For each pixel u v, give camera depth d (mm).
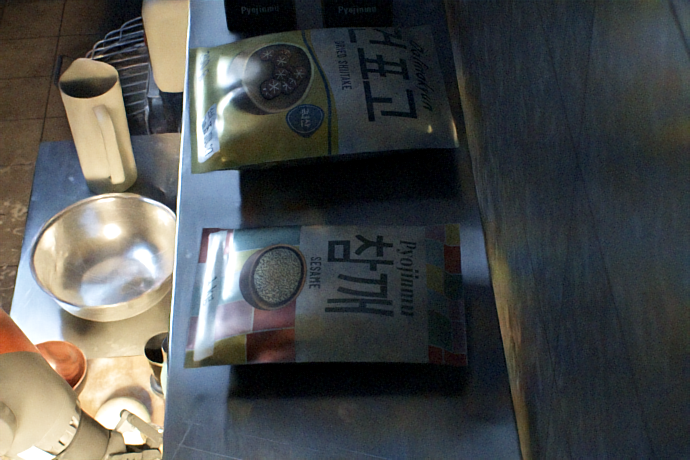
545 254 901
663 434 589
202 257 1149
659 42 550
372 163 1261
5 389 1322
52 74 4049
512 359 1124
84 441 1435
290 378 1082
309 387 1074
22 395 1341
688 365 537
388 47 1288
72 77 2327
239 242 1139
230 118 1232
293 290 1084
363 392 1068
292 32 1310
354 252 1112
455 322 1084
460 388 1066
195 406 1066
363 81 1242
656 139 566
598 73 680
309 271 1096
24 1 4330
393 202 1222
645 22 572
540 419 978
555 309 873
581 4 714
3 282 3439
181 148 1290
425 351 1055
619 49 627
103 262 2297
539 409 980
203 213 1224
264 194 1238
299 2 1452
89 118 2281
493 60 1119
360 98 1230
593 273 730
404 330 1060
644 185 594
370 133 1217
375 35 1298
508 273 1113
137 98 3037
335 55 1269
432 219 1204
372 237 1124
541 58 862
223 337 1068
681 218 533
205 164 1219
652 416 609
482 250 1174
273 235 1136
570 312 815
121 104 2314
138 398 2052
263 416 1056
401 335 1058
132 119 3061
